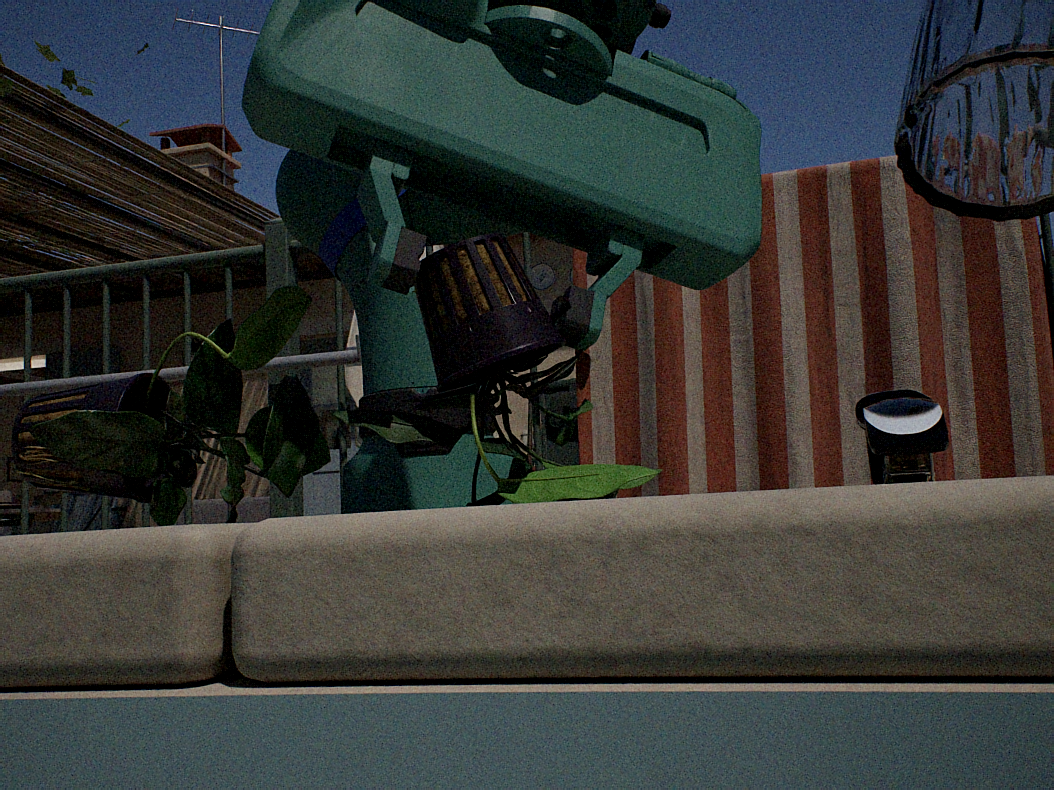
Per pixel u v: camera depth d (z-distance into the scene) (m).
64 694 0.245
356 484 0.825
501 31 0.366
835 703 0.198
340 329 1.961
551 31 0.369
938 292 1.667
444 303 0.340
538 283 7.302
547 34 0.368
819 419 1.682
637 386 1.773
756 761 0.201
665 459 1.706
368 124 0.337
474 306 0.335
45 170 5.351
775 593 0.203
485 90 0.356
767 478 1.684
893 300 1.657
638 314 1.787
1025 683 0.193
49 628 0.248
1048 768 0.187
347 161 0.361
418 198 0.838
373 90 0.339
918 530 0.198
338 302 1.968
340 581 0.229
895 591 0.198
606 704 0.210
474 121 0.350
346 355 1.884
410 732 0.220
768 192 1.752
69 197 5.828
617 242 0.366
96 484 0.362
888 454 0.252
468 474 0.806
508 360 0.378
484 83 0.357
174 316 8.102
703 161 0.382
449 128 0.346
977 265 1.650
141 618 0.241
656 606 0.209
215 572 0.245
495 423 0.349
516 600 0.217
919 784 0.192
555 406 4.366
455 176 0.369
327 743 0.225
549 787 0.211
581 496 0.294
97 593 0.245
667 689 0.207
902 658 0.197
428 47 0.356
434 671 0.223
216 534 0.251
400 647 0.223
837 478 1.668
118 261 7.338
